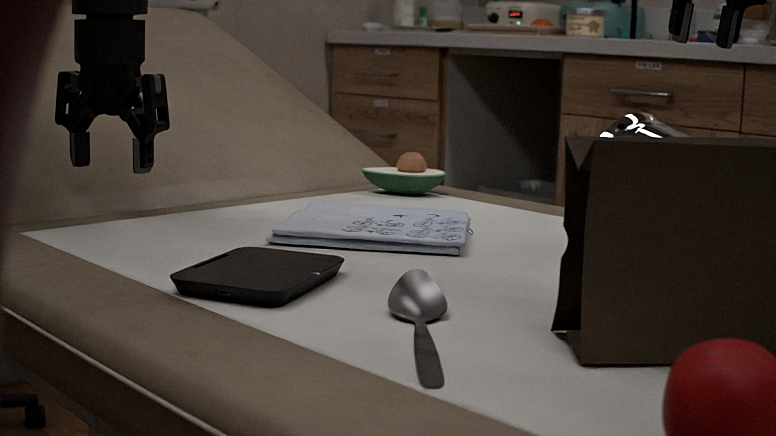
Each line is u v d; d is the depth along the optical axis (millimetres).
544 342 633
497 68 2761
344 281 779
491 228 1021
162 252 861
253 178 1227
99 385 635
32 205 1014
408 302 699
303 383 546
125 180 1120
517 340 636
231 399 533
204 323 653
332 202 1151
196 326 646
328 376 559
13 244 873
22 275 768
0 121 163
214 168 1216
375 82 2803
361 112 2861
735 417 394
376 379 557
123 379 603
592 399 531
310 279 728
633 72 2177
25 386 2348
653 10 2714
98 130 1204
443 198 1206
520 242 953
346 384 547
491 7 2789
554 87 2965
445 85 2632
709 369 406
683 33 842
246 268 750
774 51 1900
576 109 2305
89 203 1055
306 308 698
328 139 1402
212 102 1385
